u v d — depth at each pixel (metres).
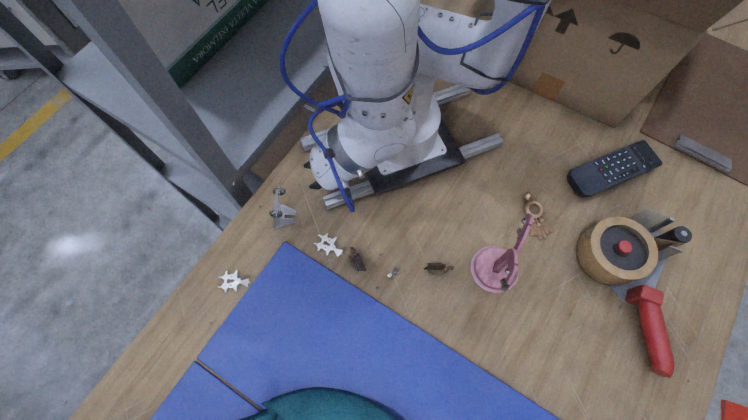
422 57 0.497
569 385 0.615
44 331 1.519
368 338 0.638
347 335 0.640
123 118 0.748
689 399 0.607
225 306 0.663
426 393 0.608
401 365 0.623
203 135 0.577
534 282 0.674
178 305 0.664
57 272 1.604
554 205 0.726
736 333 1.501
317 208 0.727
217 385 0.614
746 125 0.783
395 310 0.659
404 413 0.598
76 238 1.656
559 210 0.722
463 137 0.780
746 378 1.443
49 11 1.701
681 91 0.814
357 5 0.279
